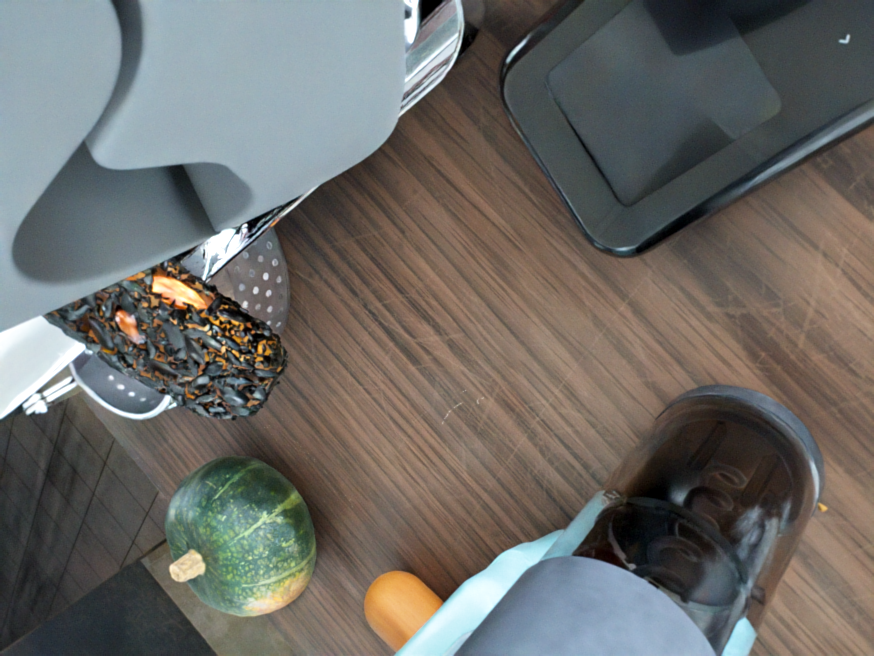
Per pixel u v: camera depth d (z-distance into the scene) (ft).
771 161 0.608
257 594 1.134
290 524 1.140
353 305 1.006
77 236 0.293
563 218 0.787
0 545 11.499
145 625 6.234
